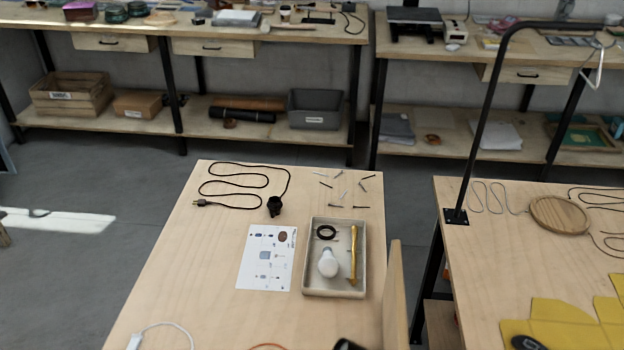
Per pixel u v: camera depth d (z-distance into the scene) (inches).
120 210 106.22
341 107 120.79
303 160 122.77
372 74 129.87
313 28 101.04
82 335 79.98
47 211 105.74
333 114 117.66
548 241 52.10
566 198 57.25
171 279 47.38
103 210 106.17
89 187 112.91
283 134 119.94
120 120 125.05
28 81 133.83
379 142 117.17
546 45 100.71
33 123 123.42
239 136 119.01
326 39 98.88
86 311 83.96
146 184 114.04
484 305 45.02
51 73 131.15
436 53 96.77
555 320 43.54
